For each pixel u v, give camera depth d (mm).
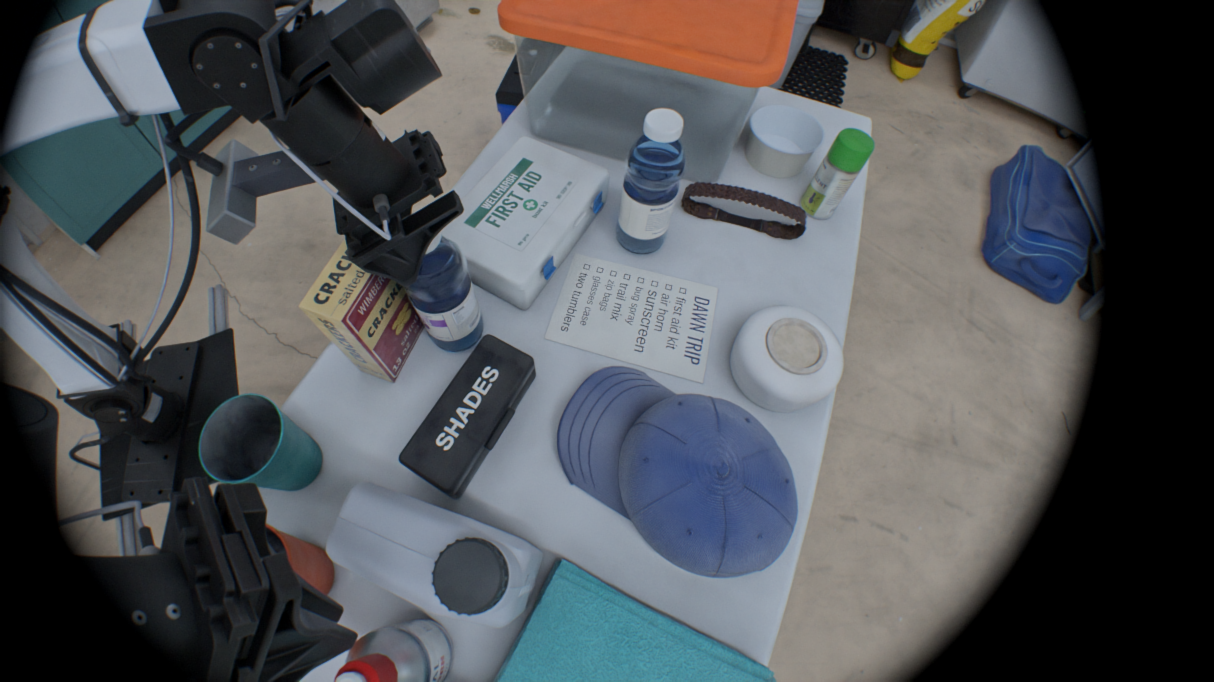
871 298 1448
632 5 644
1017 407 1218
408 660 329
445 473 477
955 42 2220
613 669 362
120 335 432
